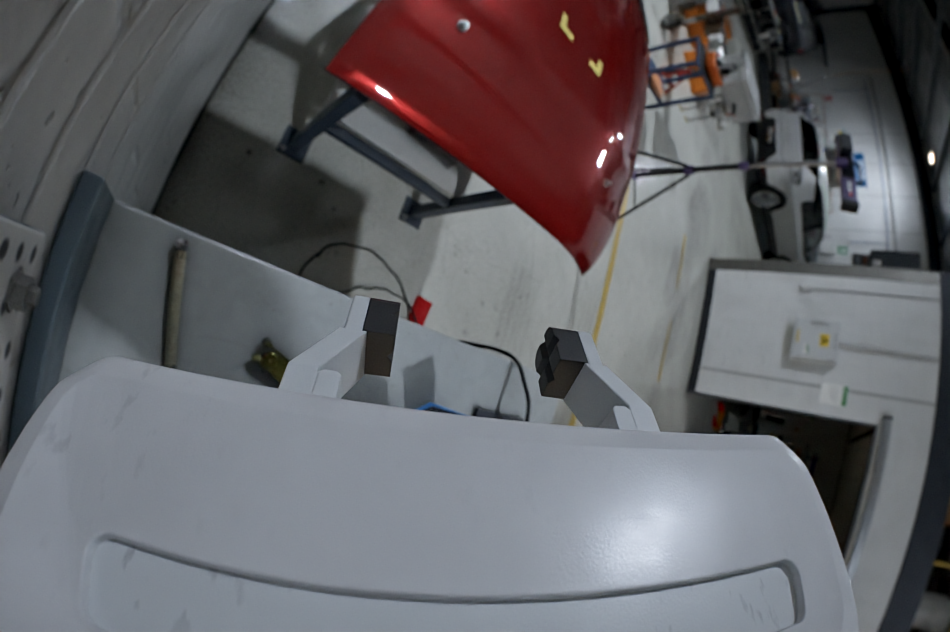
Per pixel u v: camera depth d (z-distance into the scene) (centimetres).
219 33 48.6
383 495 6.7
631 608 6.1
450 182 131.7
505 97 67.3
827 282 338.7
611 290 269.3
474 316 182.7
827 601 6.1
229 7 42.3
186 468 5.9
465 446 7.8
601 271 257.3
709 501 8.0
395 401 50.3
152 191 72.3
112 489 5.2
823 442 801.4
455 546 6.3
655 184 311.5
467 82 61.7
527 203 78.0
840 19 932.9
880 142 817.9
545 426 8.8
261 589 5.1
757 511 7.9
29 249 12.4
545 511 7.1
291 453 6.8
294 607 5.1
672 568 6.6
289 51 111.4
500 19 62.5
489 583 5.9
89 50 12.1
